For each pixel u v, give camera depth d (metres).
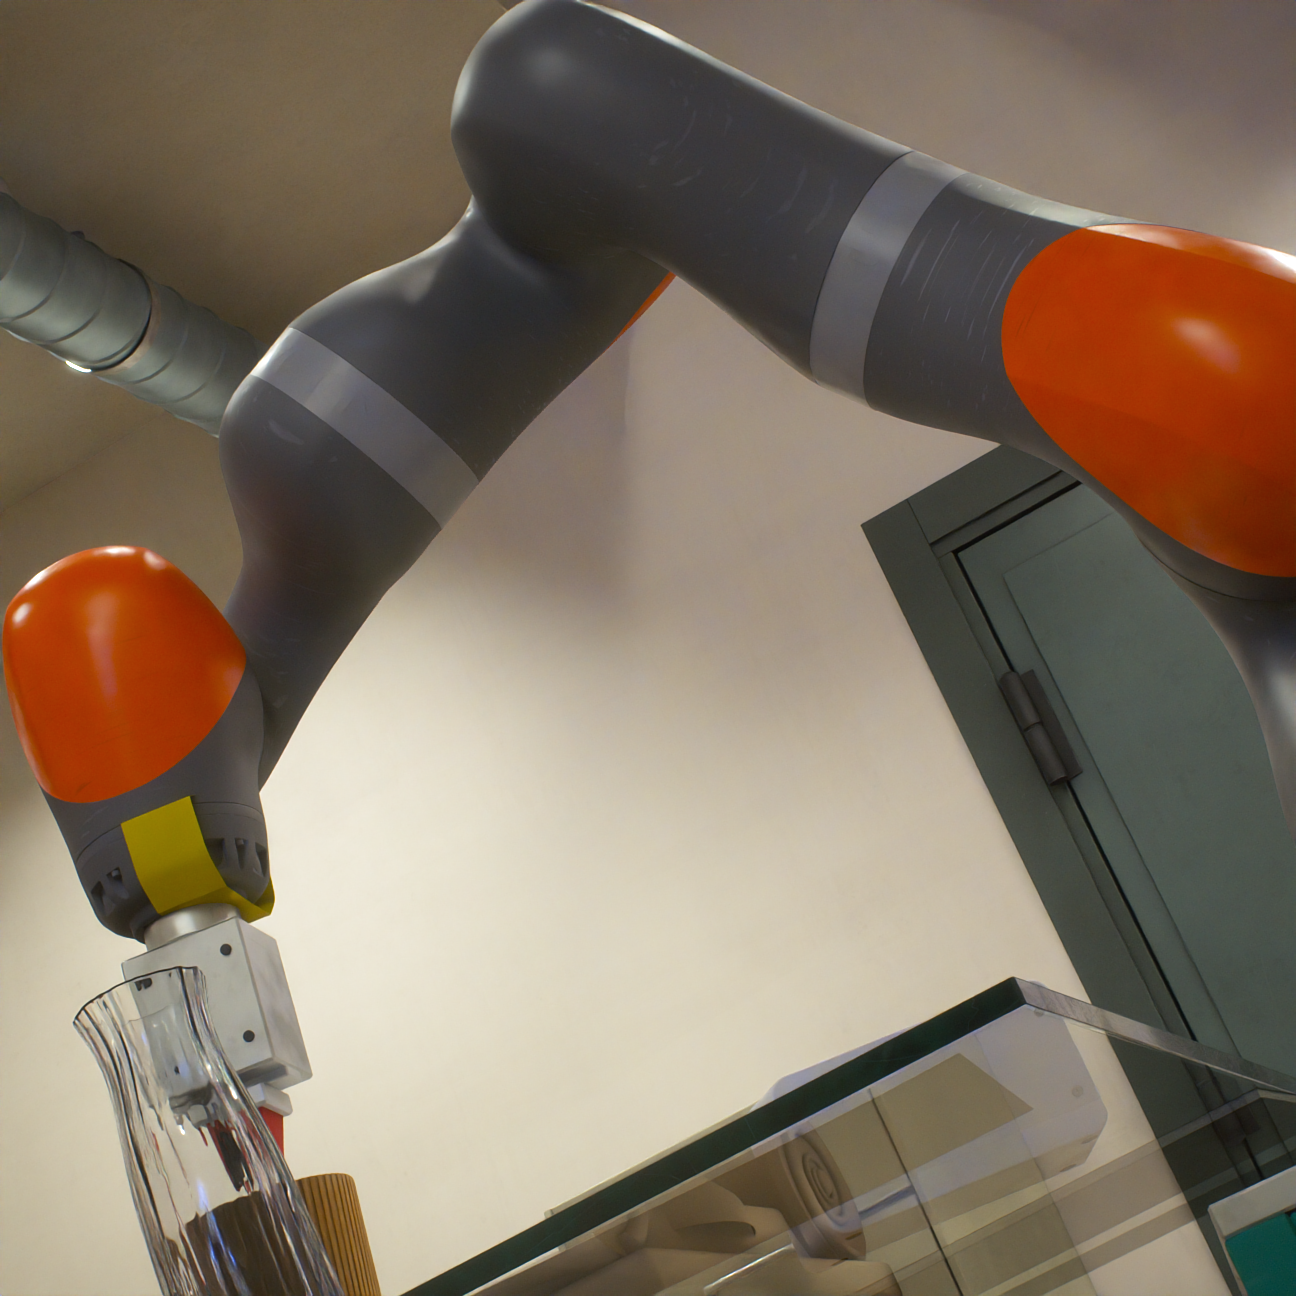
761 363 5.031
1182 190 4.829
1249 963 4.583
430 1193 4.985
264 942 1.757
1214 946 4.606
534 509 5.130
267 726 1.867
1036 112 4.937
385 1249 4.996
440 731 5.121
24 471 5.401
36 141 4.558
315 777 5.188
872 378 1.747
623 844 4.971
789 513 4.968
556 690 5.060
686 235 1.748
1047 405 1.660
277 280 5.175
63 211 4.745
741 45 5.143
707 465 5.034
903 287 1.716
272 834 5.198
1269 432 1.586
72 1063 5.258
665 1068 4.881
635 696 5.008
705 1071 4.857
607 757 5.007
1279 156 4.783
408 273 1.825
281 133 4.794
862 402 1.779
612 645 5.038
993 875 4.747
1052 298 1.661
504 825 5.051
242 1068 1.704
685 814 4.943
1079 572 4.778
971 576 4.845
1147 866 4.662
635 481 5.074
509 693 5.088
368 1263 1.680
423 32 4.707
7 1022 5.317
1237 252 1.636
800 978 4.828
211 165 4.795
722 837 4.914
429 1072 5.022
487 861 5.050
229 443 1.805
